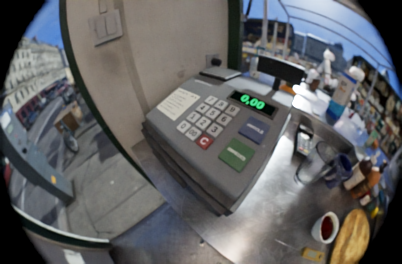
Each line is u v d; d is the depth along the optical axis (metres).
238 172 0.193
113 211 0.908
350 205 0.140
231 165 0.197
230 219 0.239
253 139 0.213
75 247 0.234
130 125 0.378
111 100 0.287
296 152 0.336
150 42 0.279
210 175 0.203
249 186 0.205
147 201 1.040
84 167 1.280
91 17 0.109
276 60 0.244
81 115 1.883
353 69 0.510
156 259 0.611
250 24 3.108
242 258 0.161
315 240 0.132
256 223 0.221
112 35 0.184
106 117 0.296
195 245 0.738
